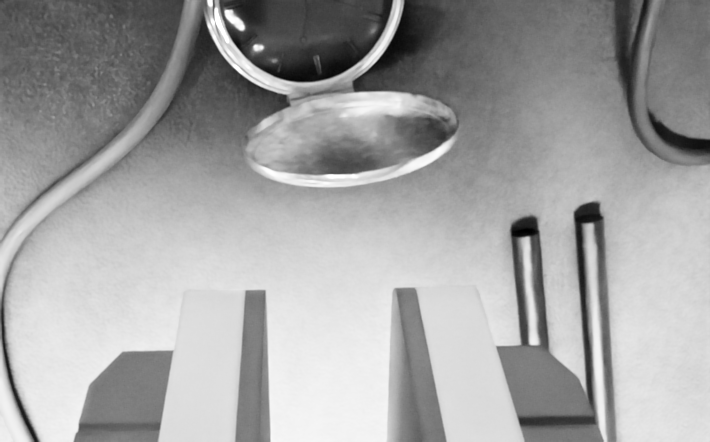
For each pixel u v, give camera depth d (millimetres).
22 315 236
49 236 230
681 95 247
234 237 239
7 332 236
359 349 255
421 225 246
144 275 238
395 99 222
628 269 261
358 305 251
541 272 250
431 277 252
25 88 218
